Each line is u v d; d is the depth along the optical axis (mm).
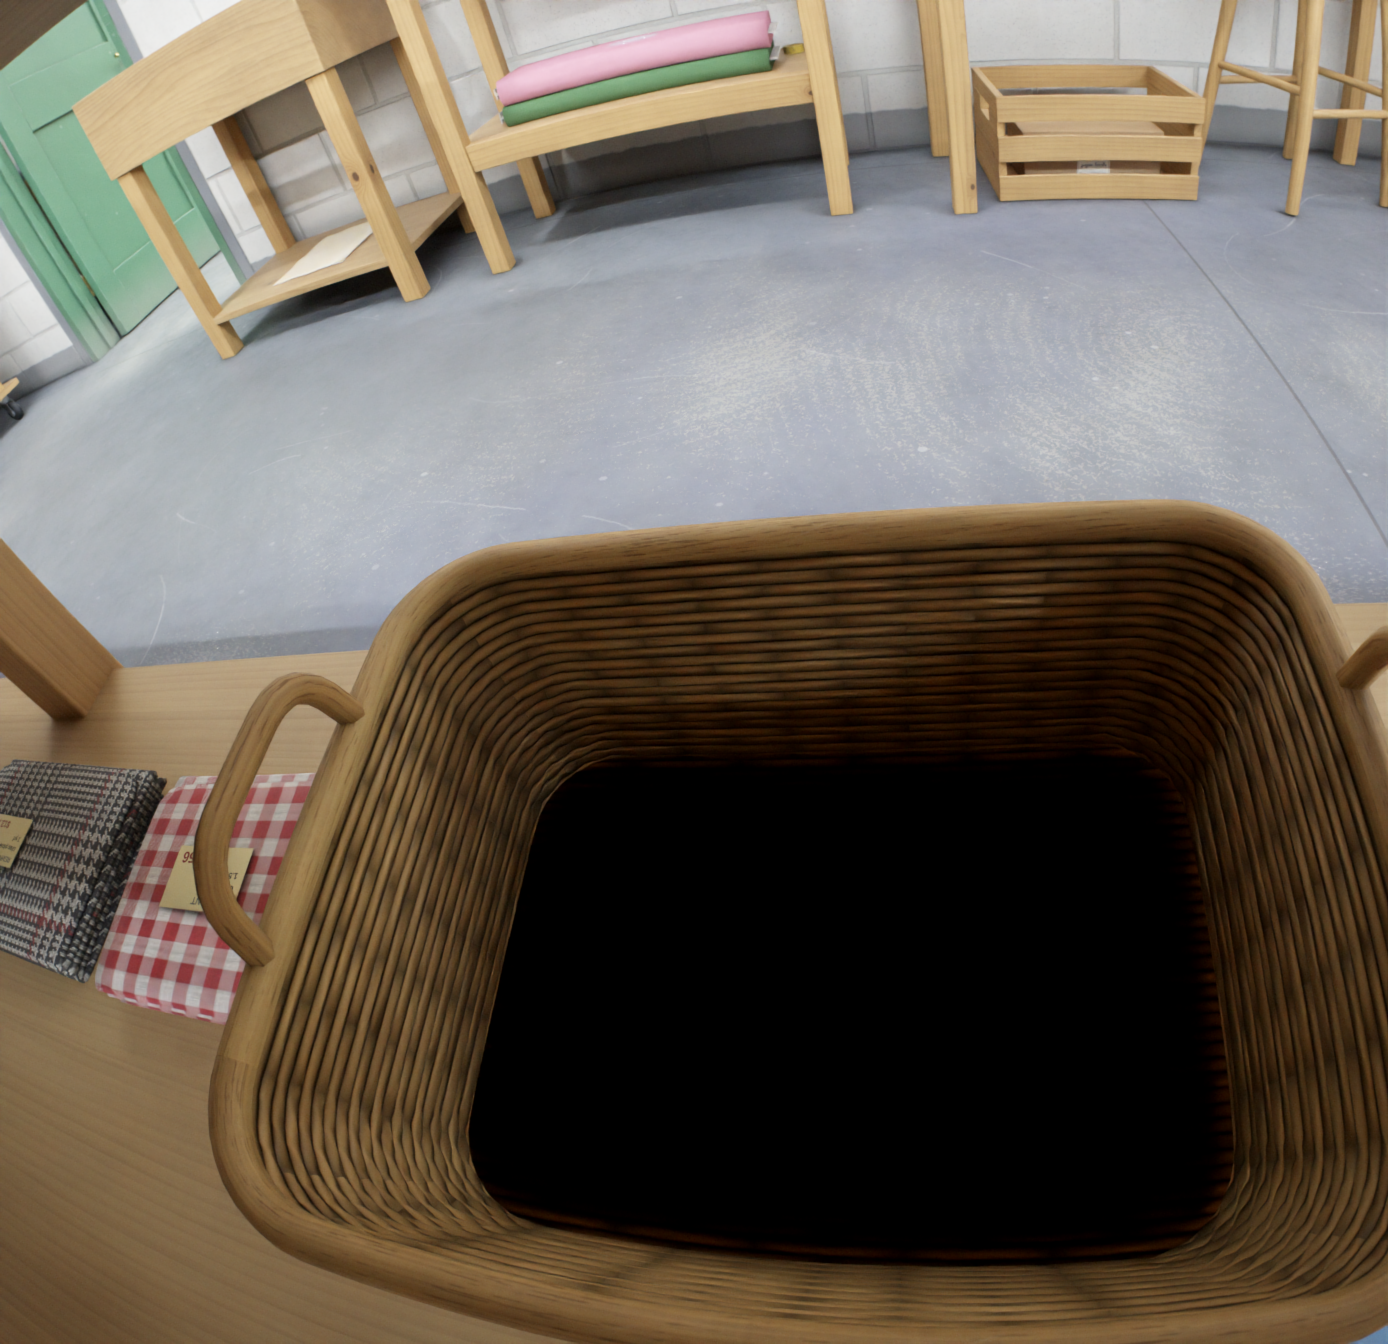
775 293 1276
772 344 1165
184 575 1152
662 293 1365
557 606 383
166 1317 295
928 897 377
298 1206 213
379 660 334
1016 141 1284
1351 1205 175
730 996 367
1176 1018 311
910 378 1039
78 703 618
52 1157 361
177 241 1547
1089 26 1363
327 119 1306
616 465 1044
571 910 413
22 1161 360
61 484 1630
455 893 370
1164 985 322
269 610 1026
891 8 1419
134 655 1051
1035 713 396
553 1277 208
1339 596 680
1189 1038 304
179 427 1586
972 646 368
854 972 362
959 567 335
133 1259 317
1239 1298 165
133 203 1428
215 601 1078
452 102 1337
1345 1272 150
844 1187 302
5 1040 421
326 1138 258
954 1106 314
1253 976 280
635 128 1357
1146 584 325
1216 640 322
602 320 1343
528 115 1400
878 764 430
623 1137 333
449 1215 280
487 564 361
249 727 258
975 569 334
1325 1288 148
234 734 560
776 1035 351
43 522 1514
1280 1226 203
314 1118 258
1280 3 1187
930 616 358
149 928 423
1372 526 723
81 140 2050
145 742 581
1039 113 1230
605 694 428
